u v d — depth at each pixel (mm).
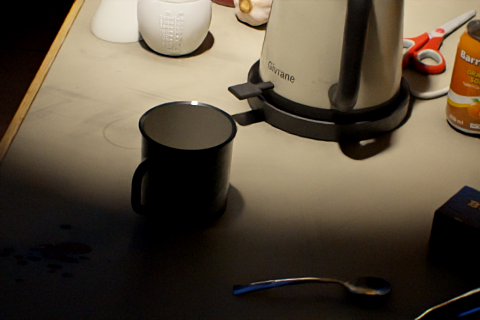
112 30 1411
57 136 1228
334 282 1034
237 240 1097
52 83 1322
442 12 1554
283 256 1081
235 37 1450
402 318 1019
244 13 1463
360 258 1087
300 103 1256
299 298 1032
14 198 1129
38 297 1008
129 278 1039
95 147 1216
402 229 1131
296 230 1117
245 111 1299
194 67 1377
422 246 1110
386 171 1216
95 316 993
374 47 1227
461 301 542
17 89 3121
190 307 1011
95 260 1057
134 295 1020
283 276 1056
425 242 1115
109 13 1409
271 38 1265
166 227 1107
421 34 1469
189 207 1091
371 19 1211
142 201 1119
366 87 1245
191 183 1076
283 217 1134
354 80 1165
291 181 1188
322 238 1109
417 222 1142
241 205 1146
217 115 1121
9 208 1115
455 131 1294
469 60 1242
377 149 1251
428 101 1347
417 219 1147
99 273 1042
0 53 3283
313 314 1015
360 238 1113
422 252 1102
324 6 1202
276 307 1019
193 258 1069
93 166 1185
